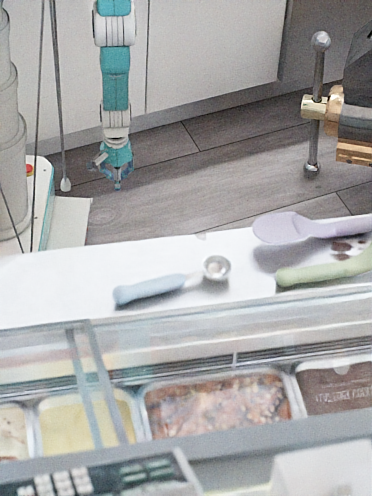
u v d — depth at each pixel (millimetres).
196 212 3339
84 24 3115
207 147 3535
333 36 3522
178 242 1948
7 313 1821
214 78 3456
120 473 1274
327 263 1899
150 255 1924
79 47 3160
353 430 1397
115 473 1280
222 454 1363
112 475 1276
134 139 3541
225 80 3481
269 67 3524
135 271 1897
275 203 3384
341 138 3245
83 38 3145
